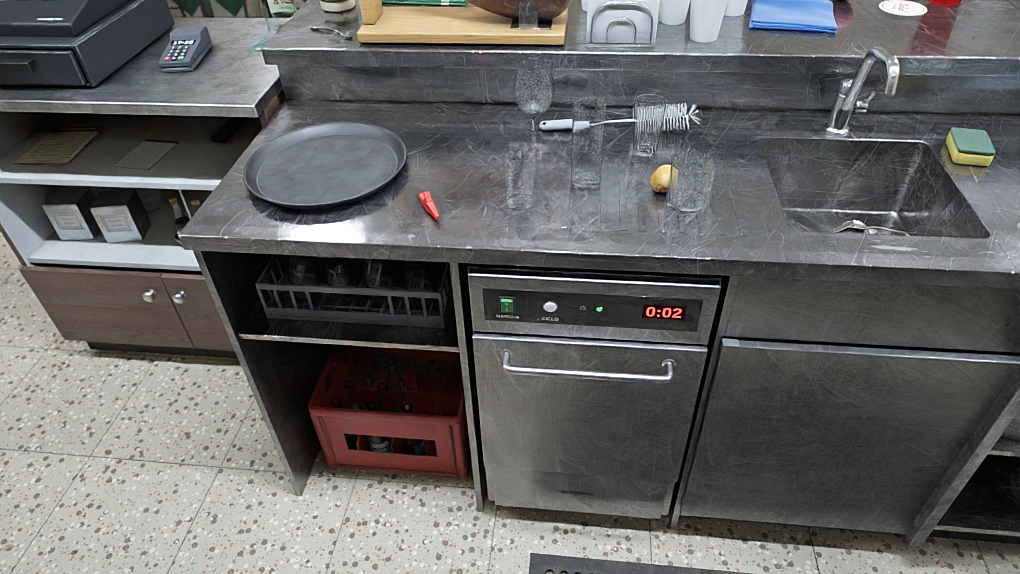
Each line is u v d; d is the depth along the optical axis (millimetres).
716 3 1405
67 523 1820
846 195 1521
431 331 1447
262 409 1614
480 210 1281
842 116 1425
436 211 1253
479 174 1378
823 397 1335
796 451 1453
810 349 1262
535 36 1465
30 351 2318
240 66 1707
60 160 1866
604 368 1339
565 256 1182
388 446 1879
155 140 1945
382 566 1700
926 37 1449
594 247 1184
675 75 1520
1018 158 1354
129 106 1575
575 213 1263
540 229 1229
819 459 1462
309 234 1242
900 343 1250
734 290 1214
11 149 1943
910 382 1282
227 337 2102
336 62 1531
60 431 2055
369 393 1987
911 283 1135
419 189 1343
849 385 1305
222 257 1384
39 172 1839
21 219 1994
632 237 1202
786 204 1554
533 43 1476
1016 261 1118
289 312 1475
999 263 1115
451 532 1763
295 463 1804
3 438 2042
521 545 1729
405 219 1267
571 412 1439
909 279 1130
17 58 1593
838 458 1452
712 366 1346
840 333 1251
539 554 1706
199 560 1728
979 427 1332
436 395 1957
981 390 1274
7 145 1932
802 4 1575
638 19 1433
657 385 1353
